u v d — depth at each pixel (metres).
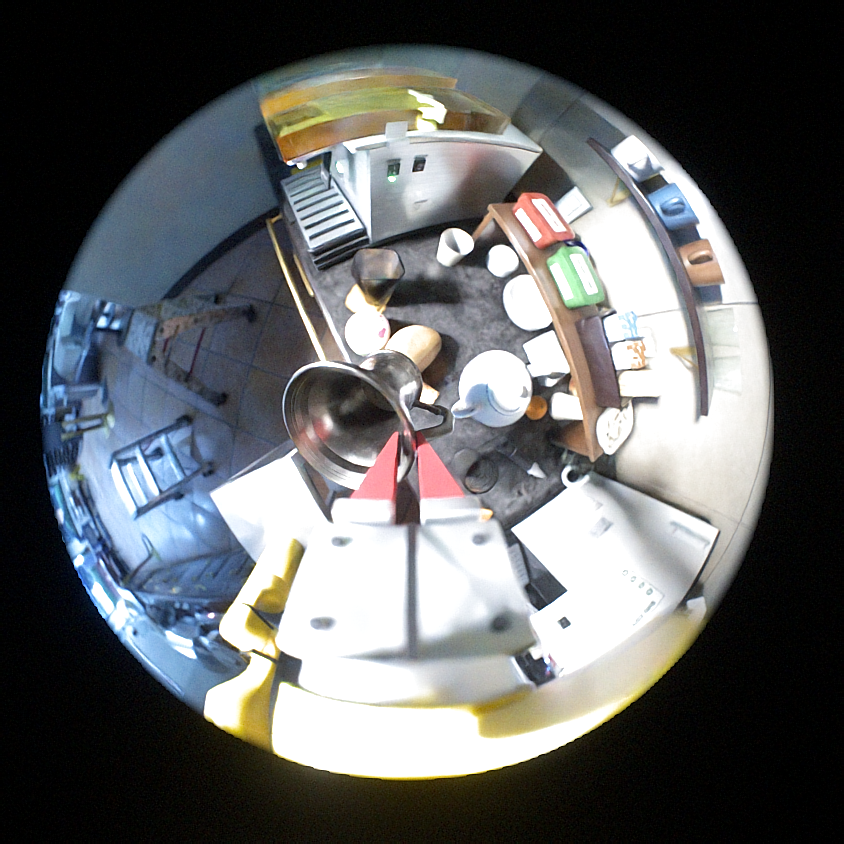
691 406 0.259
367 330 0.402
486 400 0.414
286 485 0.464
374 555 0.075
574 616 0.224
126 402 1.097
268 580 0.313
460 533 0.083
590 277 0.293
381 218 0.351
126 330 0.468
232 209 0.807
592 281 0.294
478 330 0.511
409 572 0.061
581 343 0.365
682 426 0.303
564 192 0.322
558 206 0.367
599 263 0.391
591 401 0.385
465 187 0.310
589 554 0.331
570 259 0.284
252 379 1.324
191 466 1.307
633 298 0.345
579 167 0.211
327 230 0.408
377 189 0.260
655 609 0.098
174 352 1.186
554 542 0.427
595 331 0.315
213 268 1.155
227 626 0.165
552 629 0.227
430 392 0.499
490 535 0.080
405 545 0.075
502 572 0.063
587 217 0.323
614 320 0.290
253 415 1.350
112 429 1.055
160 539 1.281
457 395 0.522
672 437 0.348
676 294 0.203
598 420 0.384
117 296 0.473
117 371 1.019
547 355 0.495
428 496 0.112
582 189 0.265
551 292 0.348
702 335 0.121
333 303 0.465
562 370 0.506
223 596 0.726
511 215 0.322
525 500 0.582
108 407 0.988
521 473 0.568
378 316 0.409
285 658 0.632
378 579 0.065
